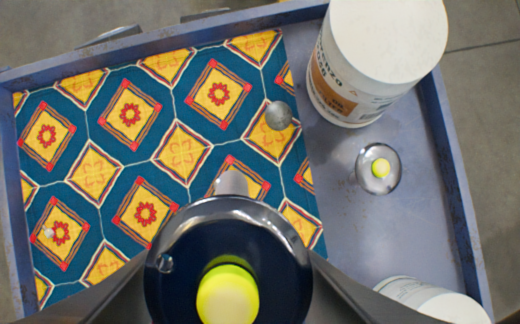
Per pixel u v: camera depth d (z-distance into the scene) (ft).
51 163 1.721
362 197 1.737
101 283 0.329
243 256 0.382
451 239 1.725
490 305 1.570
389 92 1.296
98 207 1.704
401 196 1.741
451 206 1.721
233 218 0.375
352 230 1.721
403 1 1.179
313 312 0.413
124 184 1.715
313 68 1.575
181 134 1.745
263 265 0.385
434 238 1.724
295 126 1.760
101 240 1.689
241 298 0.360
